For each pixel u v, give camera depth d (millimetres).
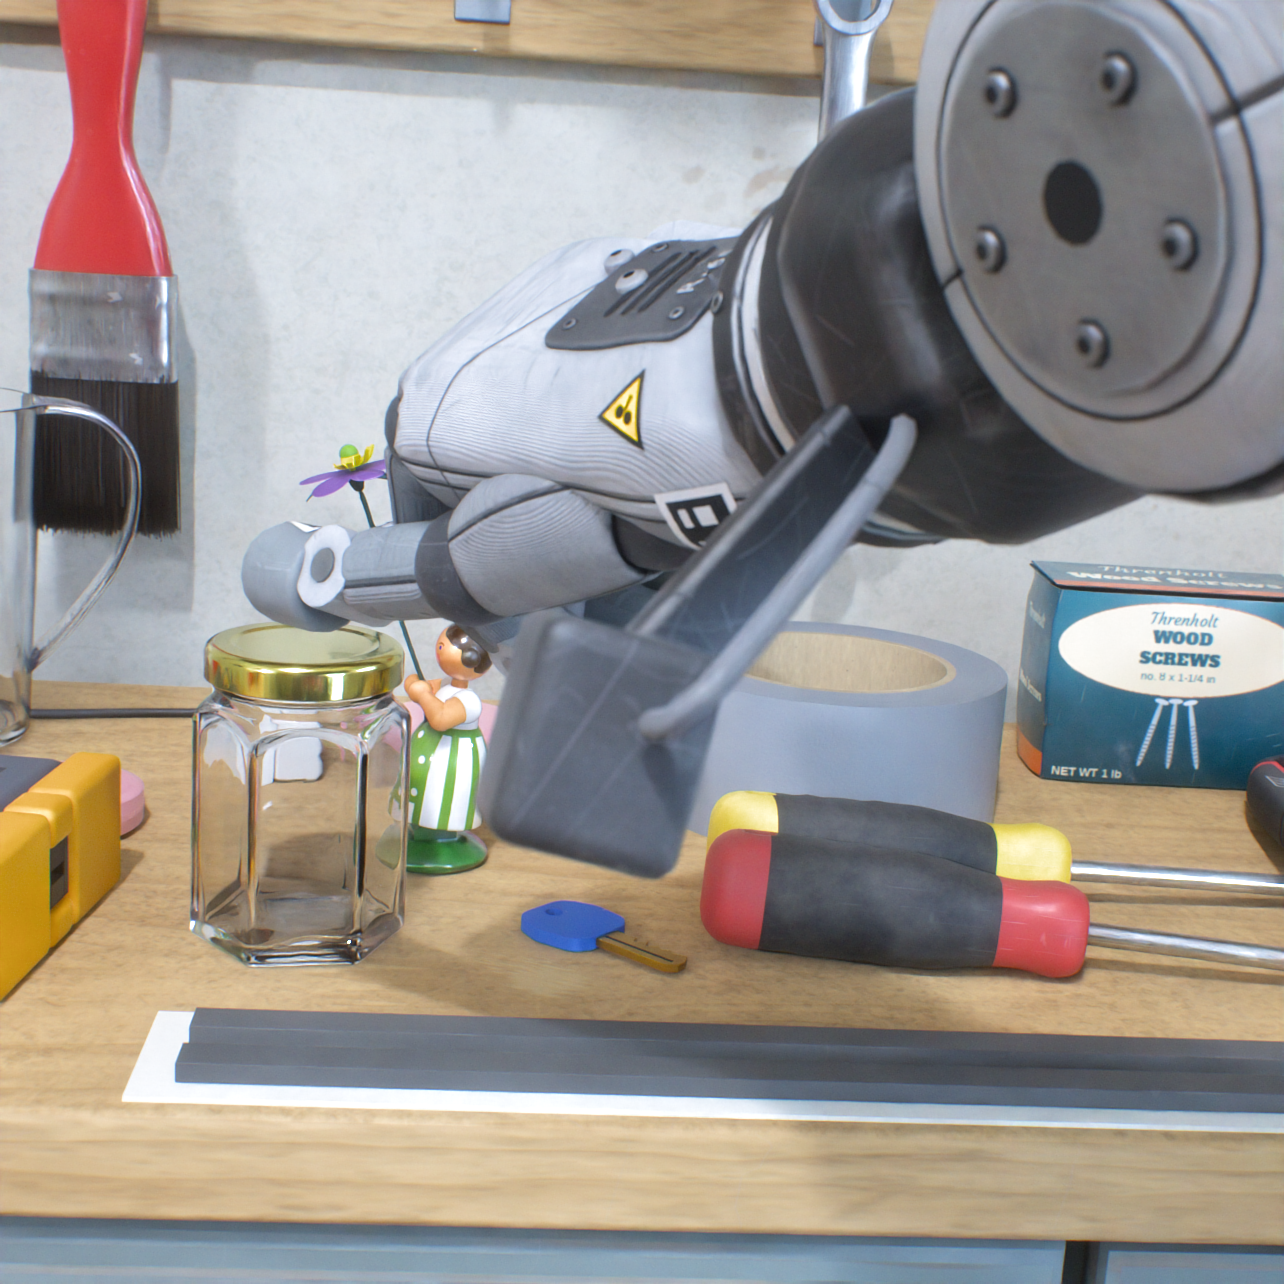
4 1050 446
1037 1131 439
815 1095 444
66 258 698
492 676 785
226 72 727
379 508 767
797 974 518
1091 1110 449
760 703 602
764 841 520
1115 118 203
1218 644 695
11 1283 428
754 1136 432
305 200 739
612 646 218
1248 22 188
